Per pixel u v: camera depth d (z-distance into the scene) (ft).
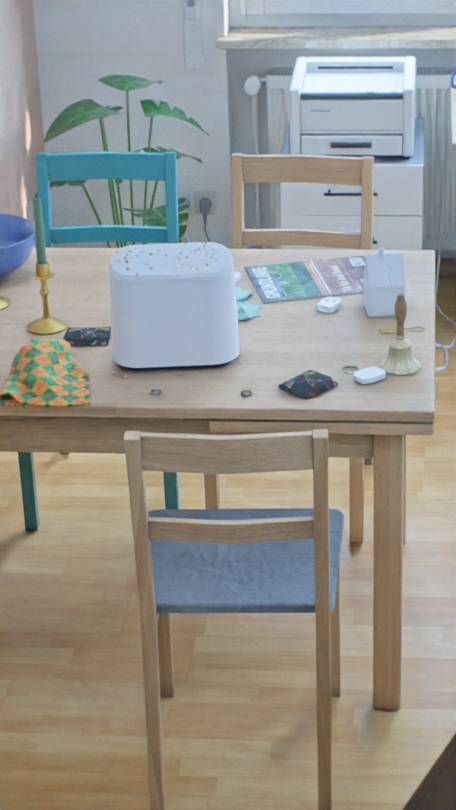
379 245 17.597
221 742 12.413
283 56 18.955
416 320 12.695
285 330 12.605
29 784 12.061
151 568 11.001
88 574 14.442
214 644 13.494
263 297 13.106
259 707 12.765
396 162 17.303
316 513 10.664
